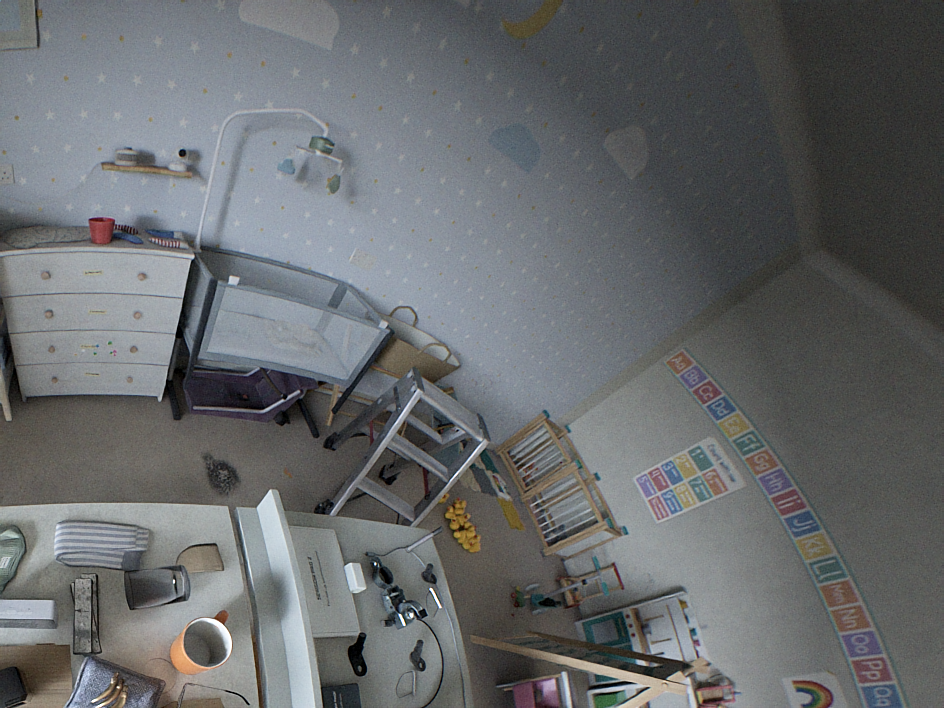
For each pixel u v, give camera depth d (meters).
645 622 1.038
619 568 1.232
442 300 1.020
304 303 0.949
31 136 0.585
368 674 0.583
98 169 0.736
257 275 1.171
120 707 0.507
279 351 1.291
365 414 1.312
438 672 0.592
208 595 0.609
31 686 0.548
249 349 1.222
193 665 0.483
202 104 0.472
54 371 1.481
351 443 1.759
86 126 0.566
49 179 0.765
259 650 0.601
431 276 0.920
